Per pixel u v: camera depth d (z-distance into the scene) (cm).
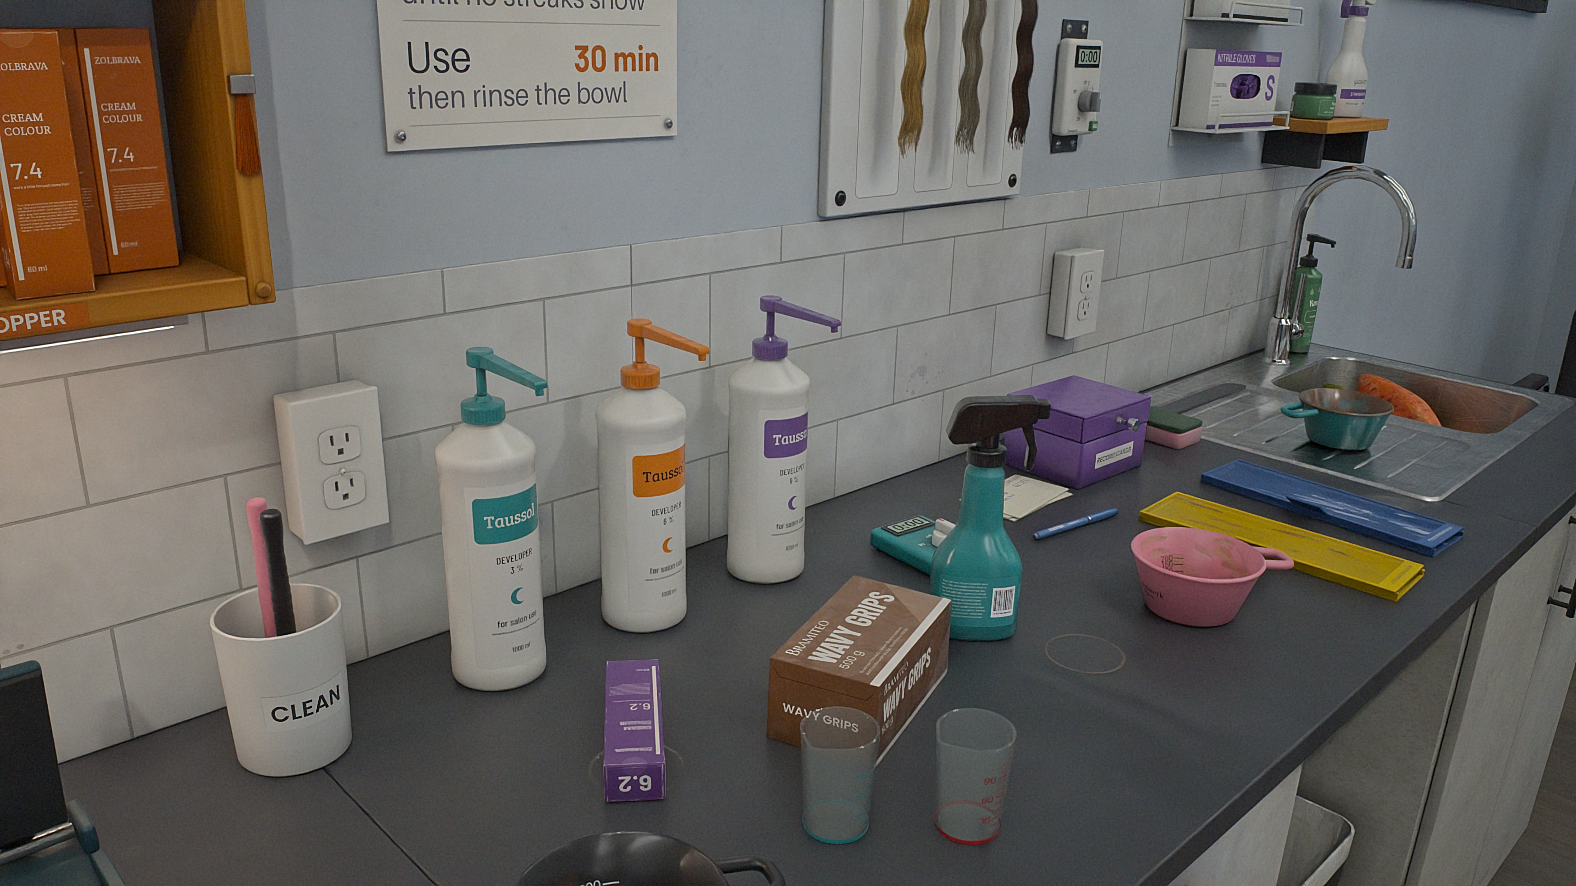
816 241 131.3
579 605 116.5
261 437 93.4
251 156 74.8
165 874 77.7
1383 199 247.8
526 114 102.7
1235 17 173.5
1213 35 180.7
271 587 85.9
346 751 91.9
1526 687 175.6
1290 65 202.0
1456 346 311.5
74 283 70.9
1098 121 165.2
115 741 91.3
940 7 134.1
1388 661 109.8
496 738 94.4
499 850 81.5
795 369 117.5
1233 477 152.2
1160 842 84.1
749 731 96.4
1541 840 228.9
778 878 71.6
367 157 94.3
